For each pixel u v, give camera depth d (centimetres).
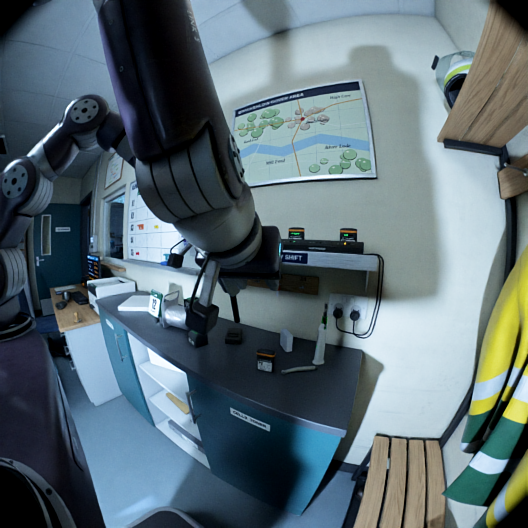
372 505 27.9
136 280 146.7
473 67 12.2
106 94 96.4
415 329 57.7
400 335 60.5
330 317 73.6
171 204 11.2
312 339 77.8
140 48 5.2
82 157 192.9
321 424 34.9
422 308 56.3
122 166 154.8
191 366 56.4
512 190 28.1
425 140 49.2
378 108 55.5
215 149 10.4
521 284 17.1
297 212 76.6
